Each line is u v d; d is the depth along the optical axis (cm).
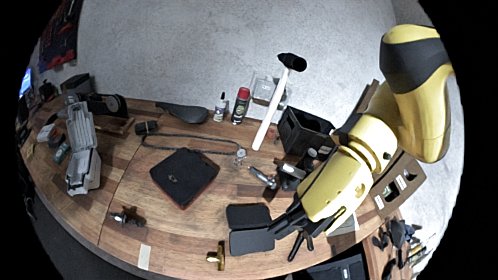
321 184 16.4
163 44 47.6
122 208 23.0
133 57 48.1
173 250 21.0
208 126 58.0
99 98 47.2
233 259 23.0
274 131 64.1
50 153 15.8
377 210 40.1
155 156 38.7
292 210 19.0
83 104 21.7
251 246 24.5
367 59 49.5
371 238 28.1
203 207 31.6
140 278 42.7
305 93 67.2
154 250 19.2
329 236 30.3
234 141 53.5
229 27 46.2
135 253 16.6
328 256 24.7
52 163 14.9
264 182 41.6
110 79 52.1
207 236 26.0
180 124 54.1
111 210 21.0
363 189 12.0
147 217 24.5
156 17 37.9
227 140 52.9
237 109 59.9
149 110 55.8
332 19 39.4
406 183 27.4
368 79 57.8
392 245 21.8
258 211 31.8
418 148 6.4
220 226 28.8
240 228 29.6
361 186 12.6
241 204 35.0
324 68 57.3
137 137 41.8
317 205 14.2
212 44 50.8
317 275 43.2
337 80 61.0
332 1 32.4
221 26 45.6
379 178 45.9
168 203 29.3
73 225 10.6
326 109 73.4
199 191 32.0
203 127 56.6
